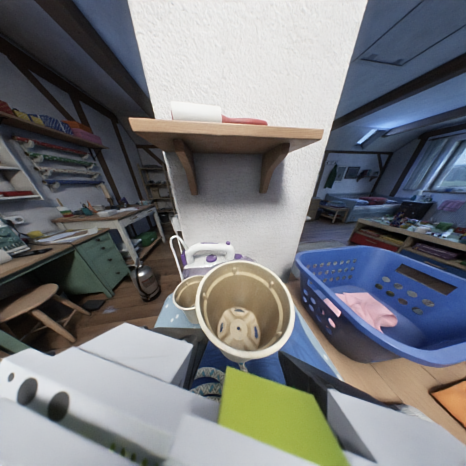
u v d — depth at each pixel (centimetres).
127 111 216.3
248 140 24.2
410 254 167.5
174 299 24.5
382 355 24.5
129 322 107.3
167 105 28.9
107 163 197.1
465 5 89.8
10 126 104.0
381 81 158.0
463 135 273.1
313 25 26.9
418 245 165.7
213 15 24.3
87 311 111.1
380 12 93.2
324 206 374.1
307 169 41.1
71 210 143.2
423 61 132.1
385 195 405.6
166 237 275.1
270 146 28.5
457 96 188.3
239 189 40.5
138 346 5.1
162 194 329.5
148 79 26.7
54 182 124.2
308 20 26.5
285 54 28.2
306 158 39.4
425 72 145.6
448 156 296.8
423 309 37.9
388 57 127.0
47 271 107.5
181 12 23.5
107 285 126.5
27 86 115.7
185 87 28.1
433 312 36.2
